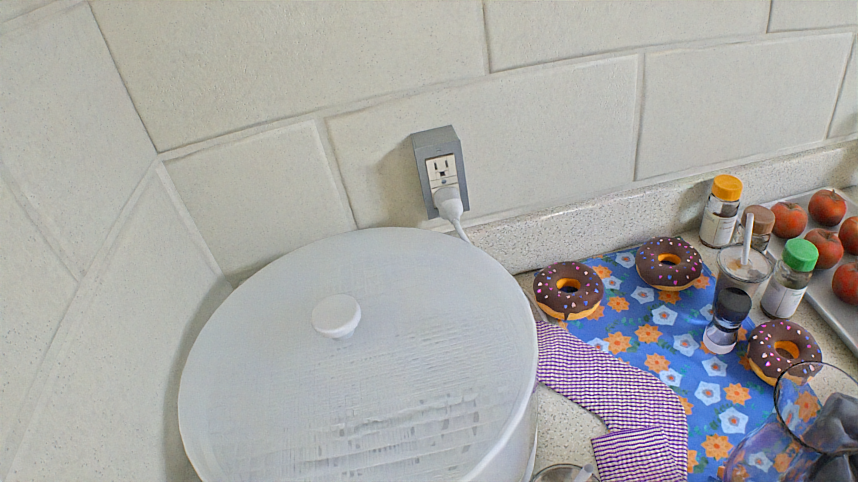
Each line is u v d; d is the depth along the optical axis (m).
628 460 0.461
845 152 0.679
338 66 0.496
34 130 0.309
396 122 0.549
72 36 0.370
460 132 0.571
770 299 0.553
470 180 0.617
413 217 0.639
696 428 0.479
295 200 0.591
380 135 0.556
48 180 0.319
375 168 0.583
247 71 0.481
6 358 0.245
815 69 0.584
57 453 0.265
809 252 0.498
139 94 0.470
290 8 0.449
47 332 0.289
